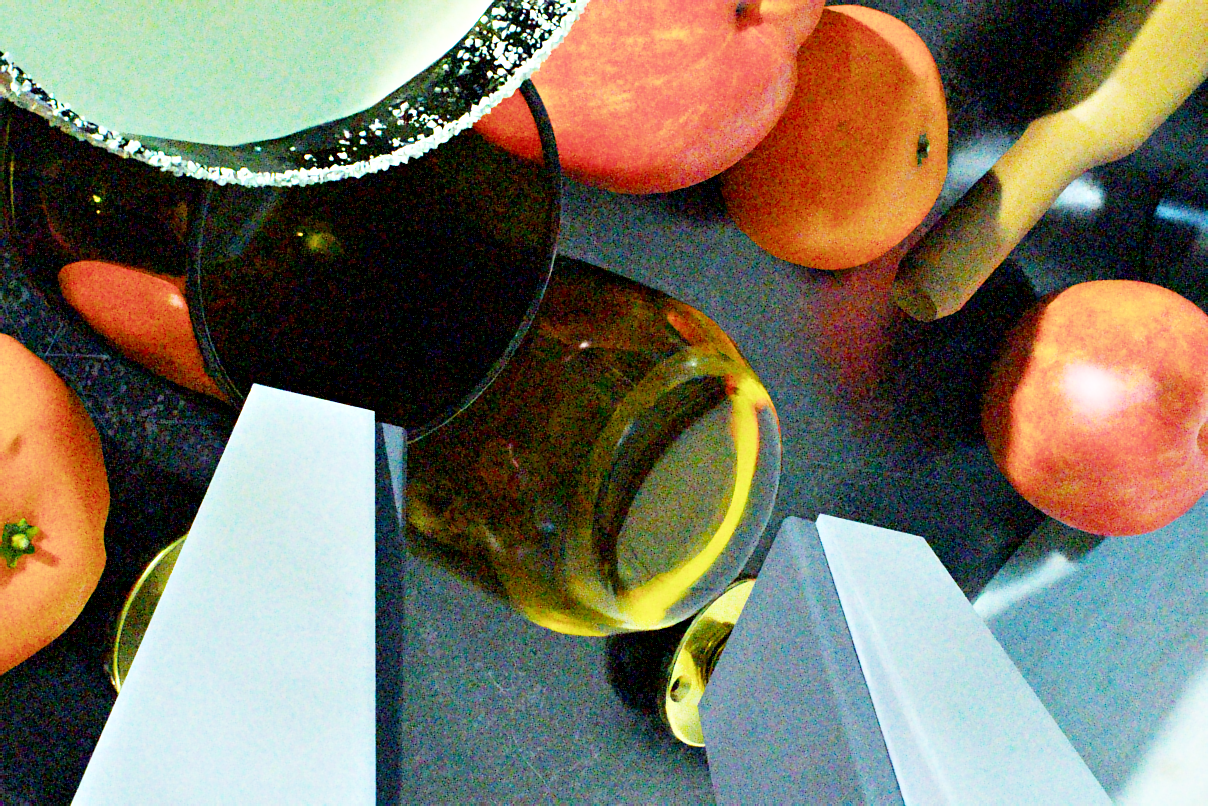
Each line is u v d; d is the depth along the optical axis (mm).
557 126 354
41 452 306
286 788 65
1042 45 561
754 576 519
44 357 349
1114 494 553
